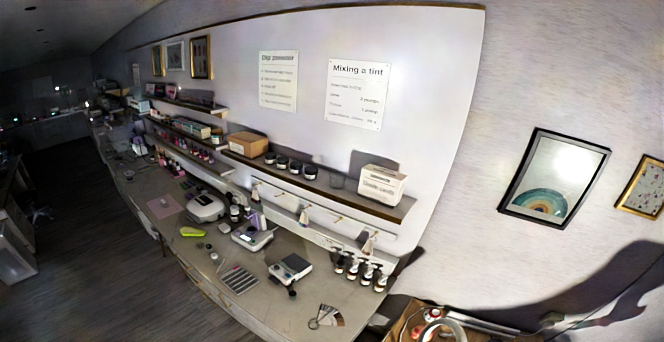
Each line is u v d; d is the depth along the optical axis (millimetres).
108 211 2268
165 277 1593
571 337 486
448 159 662
